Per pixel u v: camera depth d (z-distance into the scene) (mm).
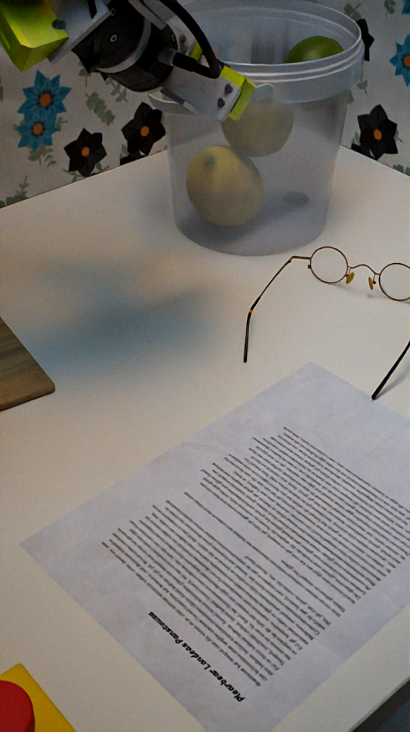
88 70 642
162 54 652
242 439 719
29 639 574
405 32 1004
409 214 1005
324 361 799
